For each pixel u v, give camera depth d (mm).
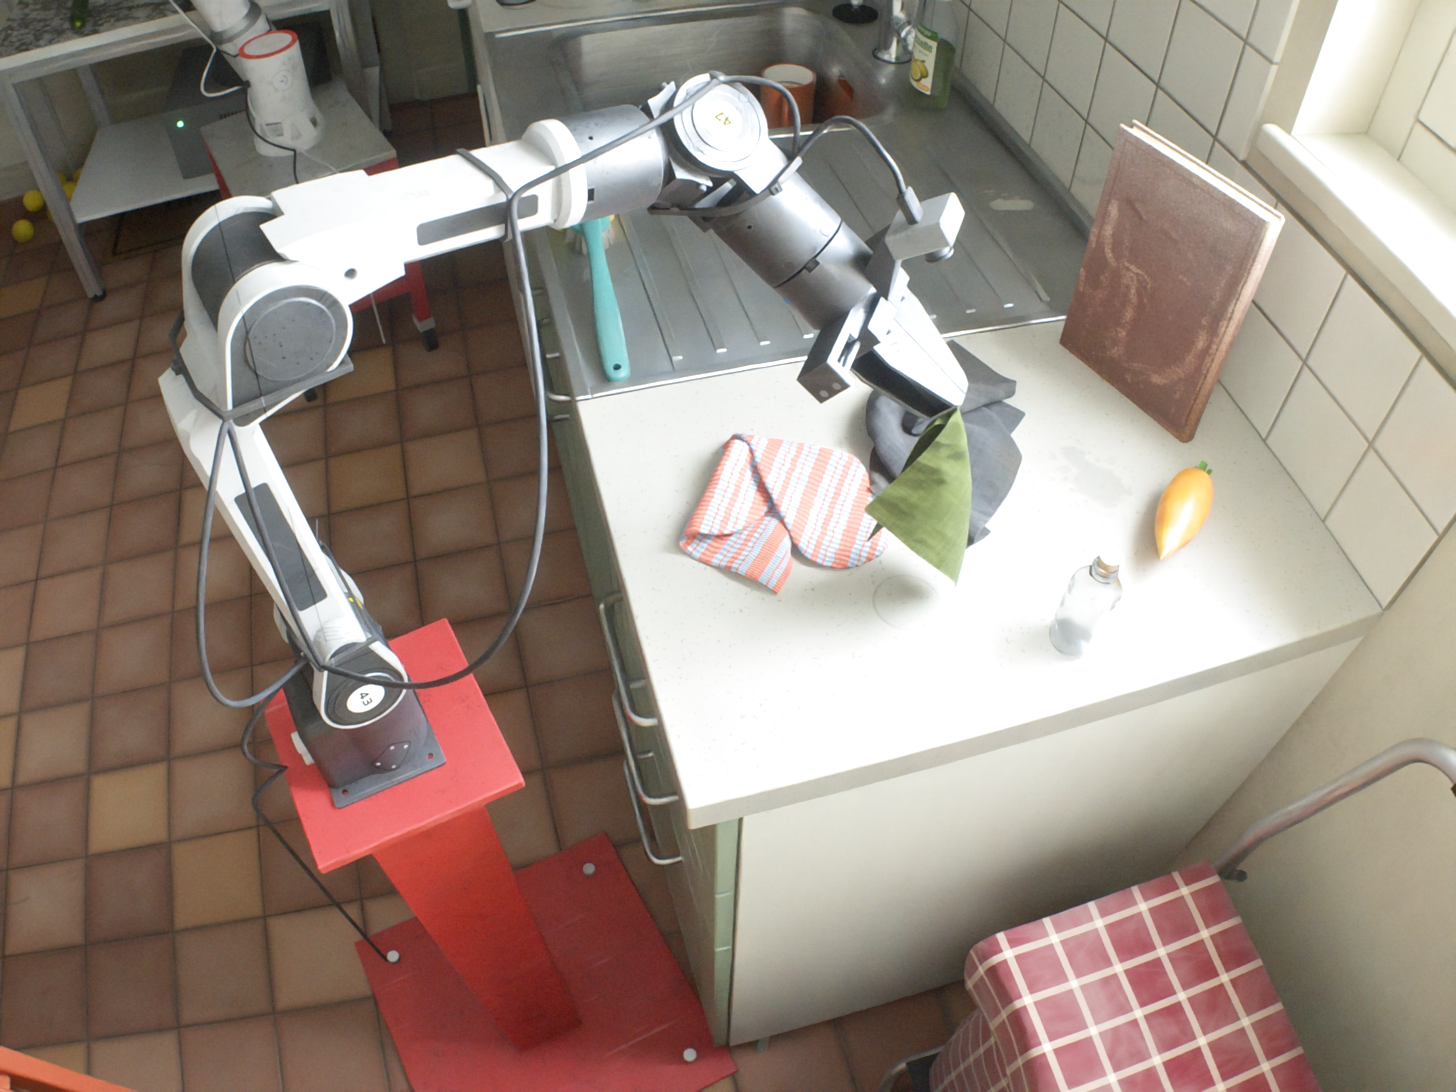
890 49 1353
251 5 1831
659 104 554
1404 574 774
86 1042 1375
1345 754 892
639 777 1004
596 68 1453
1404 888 828
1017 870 1044
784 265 596
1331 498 848
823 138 1232
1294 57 764
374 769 765
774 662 775
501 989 1179
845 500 864
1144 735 847
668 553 835
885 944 1125
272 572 582
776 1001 1201
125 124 2593
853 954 1121
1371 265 748
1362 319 764
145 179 2400
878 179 1174
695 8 1456
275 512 555
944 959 1267
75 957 1457
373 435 2159
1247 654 782
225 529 2001
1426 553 746
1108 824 1015
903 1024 1455
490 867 931
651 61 1467
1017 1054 852
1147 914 897
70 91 2646
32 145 2082
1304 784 960
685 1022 1443
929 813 838
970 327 1009
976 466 883
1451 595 734
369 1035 1423
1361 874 886
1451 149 727
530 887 1565
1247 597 815
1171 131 944
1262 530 859
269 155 1922
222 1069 1372
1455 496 705
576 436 1348
